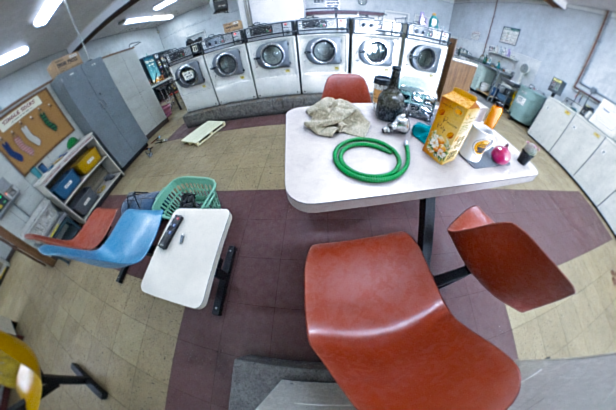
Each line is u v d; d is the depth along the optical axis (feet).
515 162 1.598
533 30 4.757
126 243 2.327
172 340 2.423
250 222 4.224
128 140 6.556
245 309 2.924
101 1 3.506
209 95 7.666
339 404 1.050
